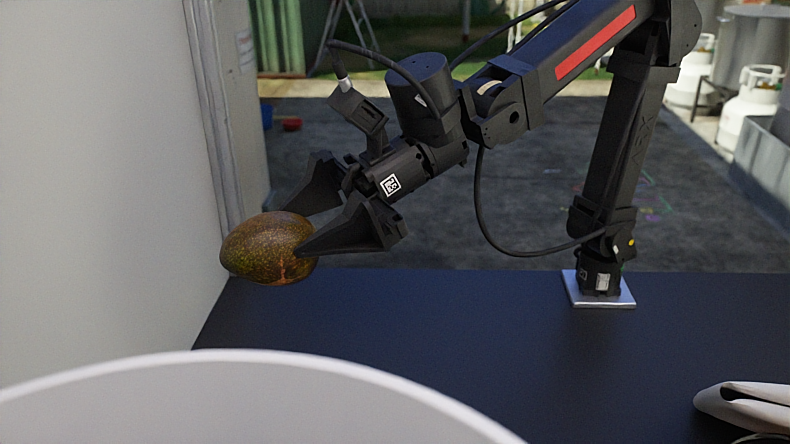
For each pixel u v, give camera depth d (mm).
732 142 3070
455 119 582
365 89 4466
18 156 448
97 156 556
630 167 768
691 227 2546
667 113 3884
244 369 239
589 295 862
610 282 848
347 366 232
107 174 574
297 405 243
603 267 836
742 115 2995
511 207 2732
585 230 809
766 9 3193
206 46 772
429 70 560
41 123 475
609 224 770
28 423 227
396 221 548
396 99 572
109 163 578
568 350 774
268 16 4544
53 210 491
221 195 871
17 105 446
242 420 250
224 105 827
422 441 224
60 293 501
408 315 844
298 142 3502
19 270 450
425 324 825
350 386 231
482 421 207
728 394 627
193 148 788
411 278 926
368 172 569
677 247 2403
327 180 632
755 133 2775
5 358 436
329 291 898
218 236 887
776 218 2597
